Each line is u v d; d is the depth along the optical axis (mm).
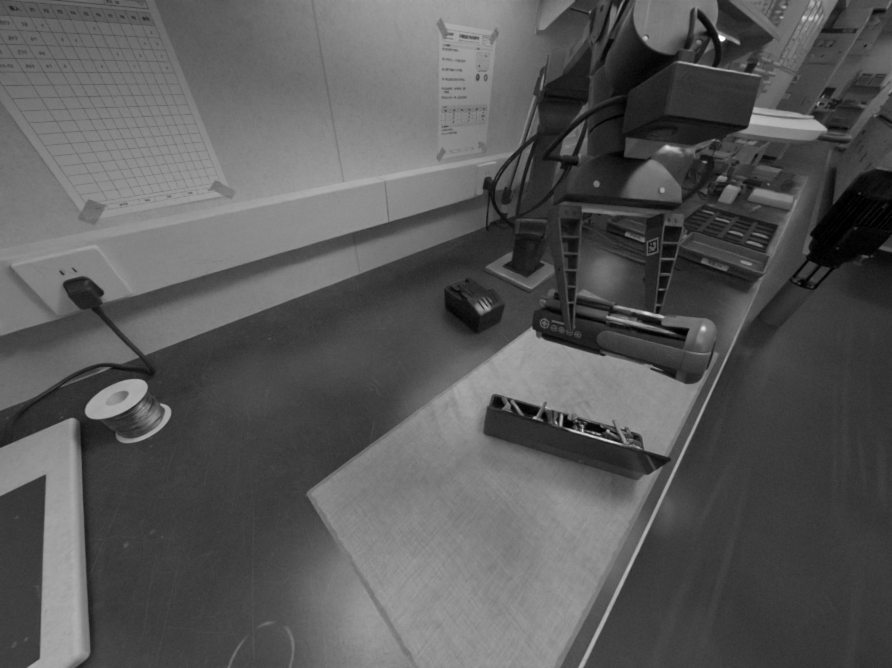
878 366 1689
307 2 487
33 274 396
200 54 436
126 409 398
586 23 950
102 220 448
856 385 1572
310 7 492
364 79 599
